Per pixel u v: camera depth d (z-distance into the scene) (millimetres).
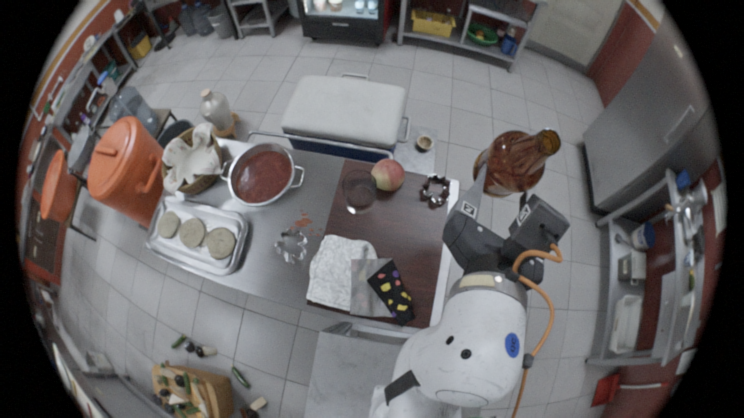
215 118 1576
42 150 870
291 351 1351
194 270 658
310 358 1340
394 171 676
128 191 669
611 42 1623
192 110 1937
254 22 2113
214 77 2070
